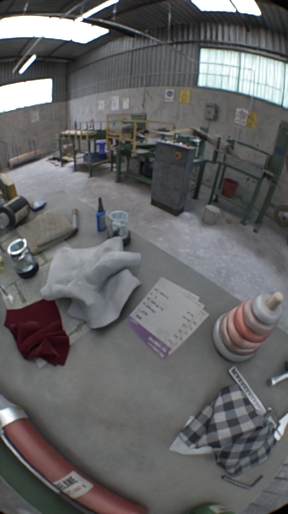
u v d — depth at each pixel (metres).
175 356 0.299
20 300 0.357
